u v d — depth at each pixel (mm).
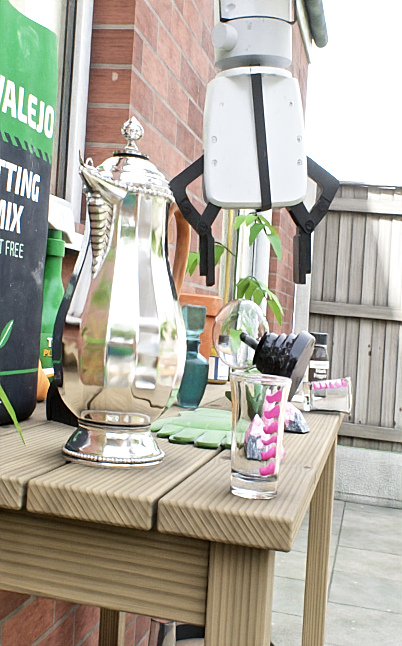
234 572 561
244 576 559
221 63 736
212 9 2520
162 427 859
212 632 564
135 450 655
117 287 639
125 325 632
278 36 711
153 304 646
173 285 681
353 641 2953
